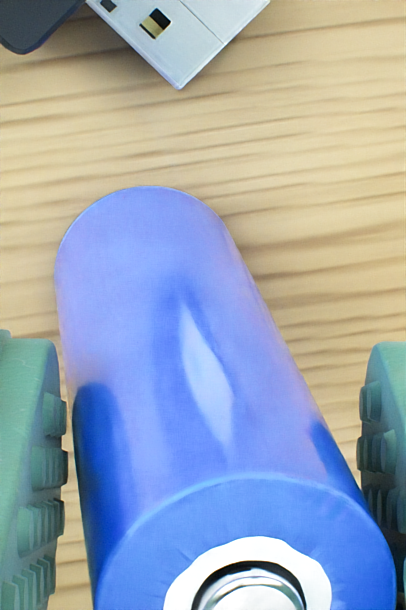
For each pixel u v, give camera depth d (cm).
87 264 12.7
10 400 9.5
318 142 14.3
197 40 13.0
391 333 15.1
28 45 12.6
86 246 13.2
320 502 8.4
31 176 14.0
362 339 15.1
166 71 13.1
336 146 14.3
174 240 12.5
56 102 13.8
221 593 8.3
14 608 7.5
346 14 13.9
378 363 10.5
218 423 8.9
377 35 14.0
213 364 9.8
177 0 12.9
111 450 9.3
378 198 14.6
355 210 14.6
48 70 13.7
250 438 8.7
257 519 8.4
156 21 13.2
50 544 10.4
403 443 9.2
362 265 14.8
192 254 12.2
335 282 14.8
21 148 13.9
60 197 14.1
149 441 9.0
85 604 15.7
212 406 9.2
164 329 10.5
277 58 13.9
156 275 11.6
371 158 14.4
